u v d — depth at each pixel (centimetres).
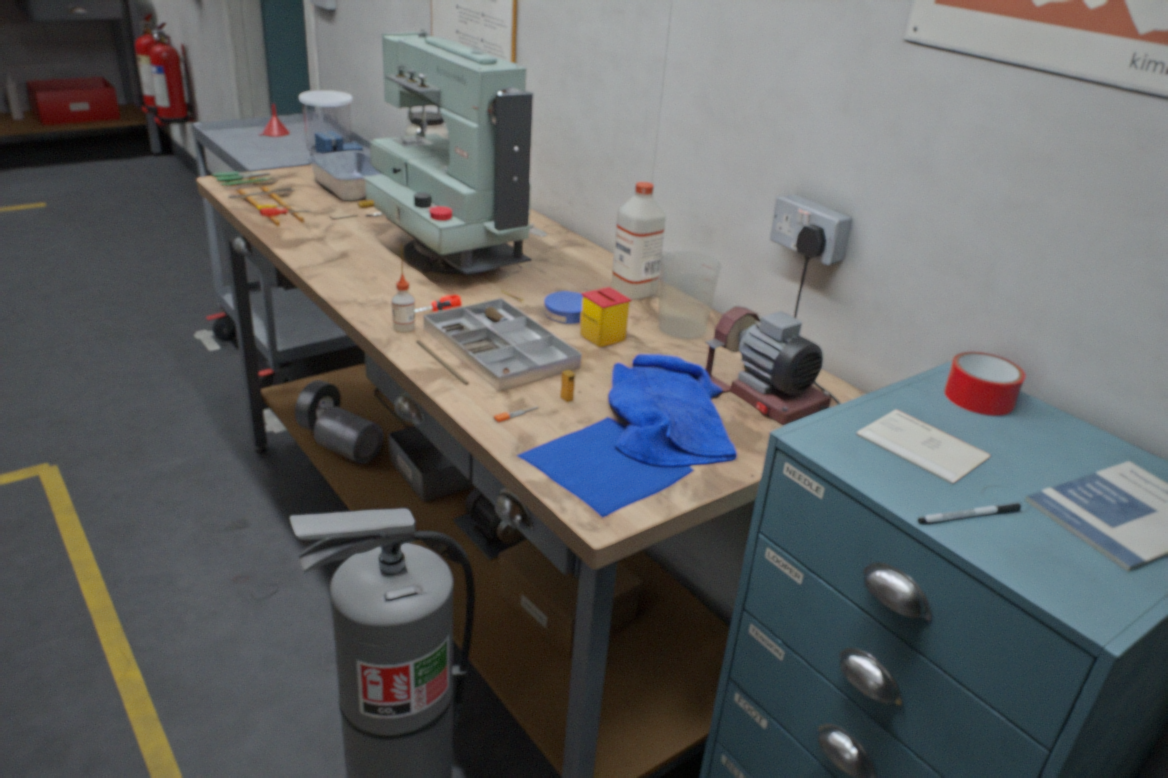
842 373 172.5
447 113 187.3
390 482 244.0
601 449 145.7
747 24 170.2
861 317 165.7
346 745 165.6
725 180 184.7
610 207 217.2
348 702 157.8
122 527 250.4
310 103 290.9
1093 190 127.9
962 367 137.3
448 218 188.0
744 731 149.9
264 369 330.6
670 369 166.3
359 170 256.9
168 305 369.3
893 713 121.9
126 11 542.8
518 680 188.4
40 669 206.6
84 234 426.5
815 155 165.1
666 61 189.8
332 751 193.6
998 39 132.7
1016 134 134.7
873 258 160.5
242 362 270.4
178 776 185.7
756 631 140.9
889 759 124.6
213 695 203.9
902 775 123.4
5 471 268.0
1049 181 132.5
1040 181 133.6
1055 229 133.5
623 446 145.2
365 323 178.2
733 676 148.6
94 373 319.4
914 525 111.2
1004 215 139.2
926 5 140.3
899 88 148.2
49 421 291.9
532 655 194.6
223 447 286.6
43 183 482.0
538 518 141.6
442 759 169.7
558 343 172.9
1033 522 113.5
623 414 148.8
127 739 192.4
